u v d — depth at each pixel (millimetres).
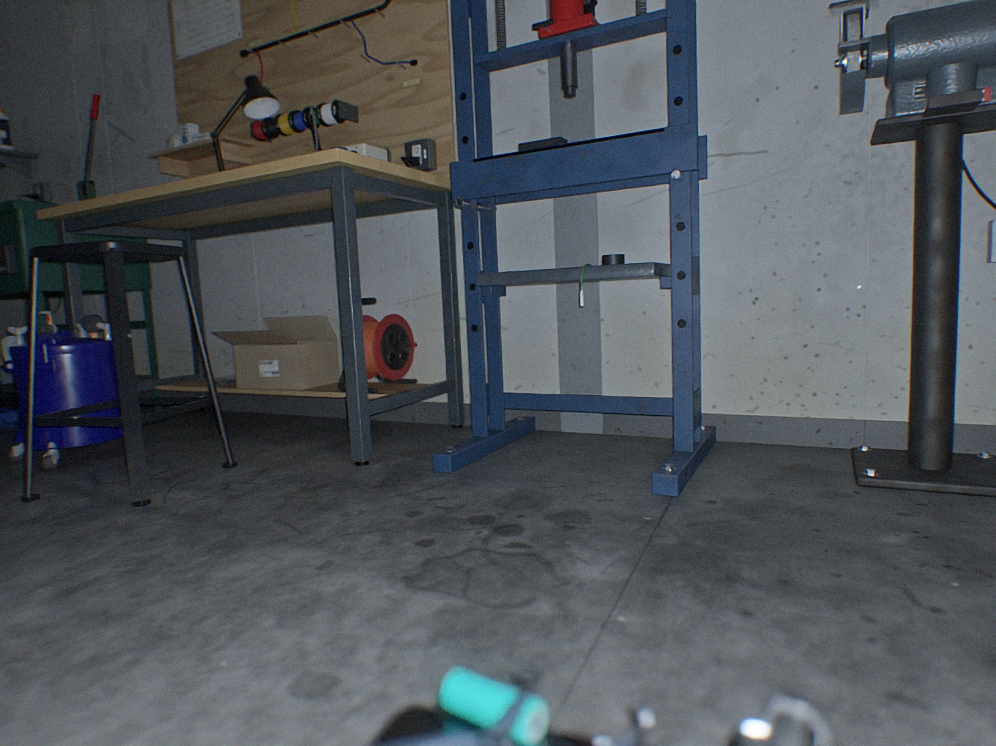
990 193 1529
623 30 1584
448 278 2216
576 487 1513
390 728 439
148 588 1056
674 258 1557
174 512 1457
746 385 1852
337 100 2298
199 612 964
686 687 727
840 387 1737
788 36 1690
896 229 1630
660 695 715
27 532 1359
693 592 958
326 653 835
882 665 748
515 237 2140
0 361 3315
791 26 1684
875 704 679
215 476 1763
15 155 3343
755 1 1716
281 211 2456
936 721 646
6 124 3283
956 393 1612
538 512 1350
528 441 2021
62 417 1563
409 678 771
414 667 794
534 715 418
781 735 382
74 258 1613
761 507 1313
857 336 1702
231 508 1470
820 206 1706
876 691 700
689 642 821
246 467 1849
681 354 1578
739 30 1744
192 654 845
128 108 3005
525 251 2129
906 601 895
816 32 1658
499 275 1712
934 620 840
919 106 1325
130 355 1524
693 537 1172
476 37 1851
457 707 443
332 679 775
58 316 3504
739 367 1855
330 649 844
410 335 2319
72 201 3310
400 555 1152
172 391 3098
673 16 1488
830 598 917
